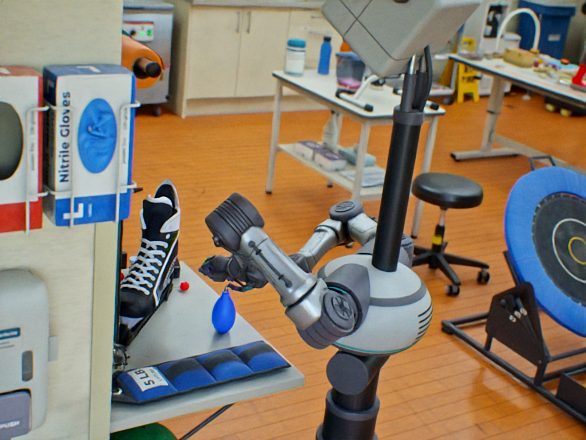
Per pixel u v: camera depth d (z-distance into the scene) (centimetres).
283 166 586.3
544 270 362.1
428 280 440.9
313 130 678.1
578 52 963.7
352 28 153.5
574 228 381.1
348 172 488.2
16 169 132.9
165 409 173.7
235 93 685.4
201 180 542.0
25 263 140.6
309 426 312.2
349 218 207.9
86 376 154.7
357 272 167.4
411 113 158.1
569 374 339.4
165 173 546.6
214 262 184.8
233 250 158.1
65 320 148.3
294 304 156.5
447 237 499.0
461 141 697.0
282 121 692.5
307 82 491.7
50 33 129.1
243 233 156.4
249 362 190.1
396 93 486.9
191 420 307.6
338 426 181.3
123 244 439.9
